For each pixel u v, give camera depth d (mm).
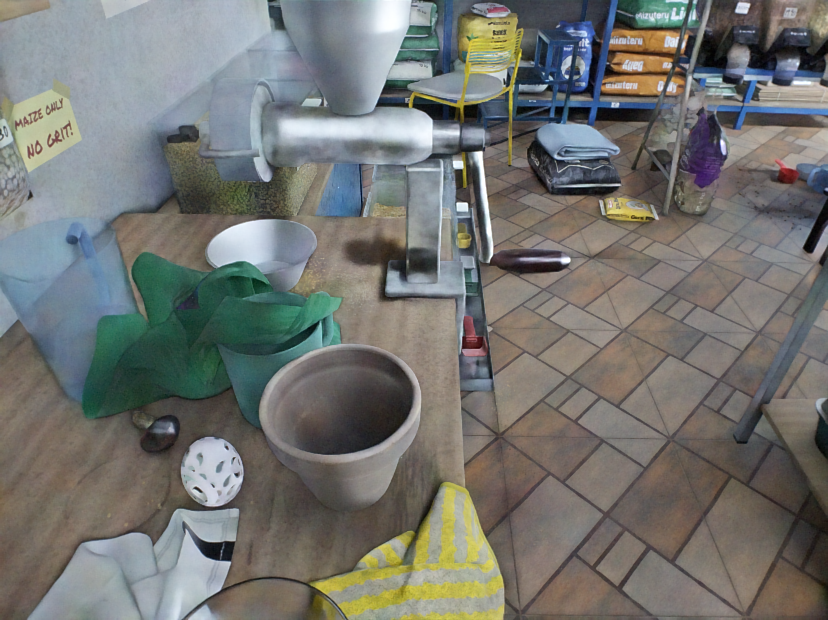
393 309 637
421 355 573
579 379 1797
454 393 529
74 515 418
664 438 1600
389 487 444
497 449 1565
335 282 681
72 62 720
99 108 785
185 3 1052
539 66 3729
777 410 1463
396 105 4193
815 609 1201
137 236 770
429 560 372
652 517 1391
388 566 381
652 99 3759
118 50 828
